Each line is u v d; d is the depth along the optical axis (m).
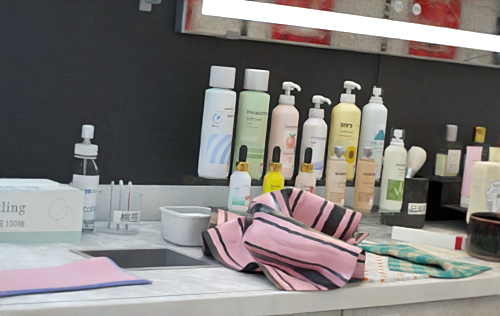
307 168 1.888
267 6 1.972
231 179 1.808
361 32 2.114
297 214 1.620
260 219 1.544
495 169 1.999
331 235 1.619
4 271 1.377
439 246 1.932
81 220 1.646
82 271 1.422
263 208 1.560
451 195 2.183
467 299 1.690
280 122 1.932
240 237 1.611
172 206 1.756
